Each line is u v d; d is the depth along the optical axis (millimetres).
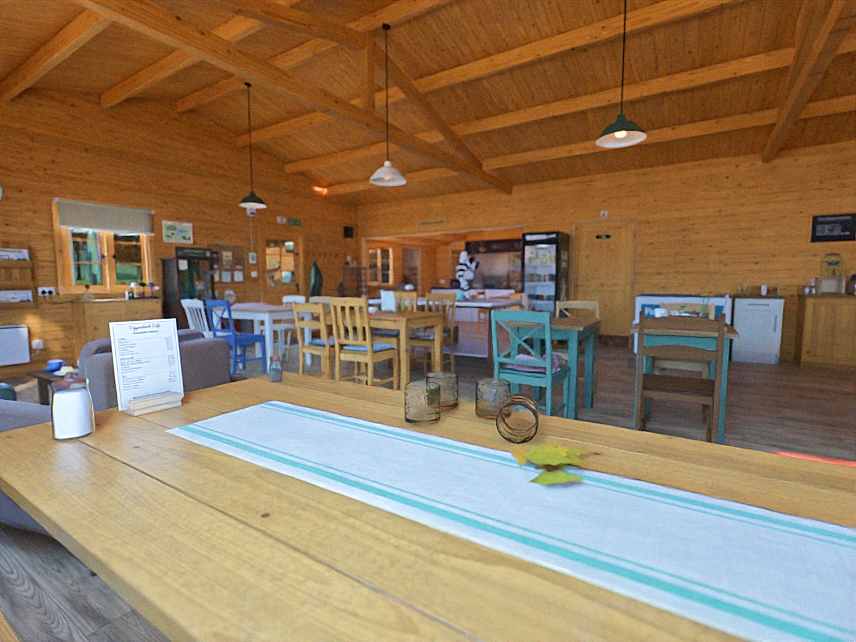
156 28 2615
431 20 4190
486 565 474
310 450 798
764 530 536
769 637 375
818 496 623
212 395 1197
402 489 646
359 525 553
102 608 1396
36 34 3646
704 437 2904
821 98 4537
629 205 6512
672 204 6205
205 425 940
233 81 5418
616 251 6662
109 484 669
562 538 521
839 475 689
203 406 1091
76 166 5233
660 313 3163
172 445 828
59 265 5125
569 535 527
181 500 619
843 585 438
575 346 3077
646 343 2847
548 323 2663
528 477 684
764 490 641
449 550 500
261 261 7469
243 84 5322
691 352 2315
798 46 3654
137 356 1043
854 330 4918
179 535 533
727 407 3593
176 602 421
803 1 3512
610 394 4023
